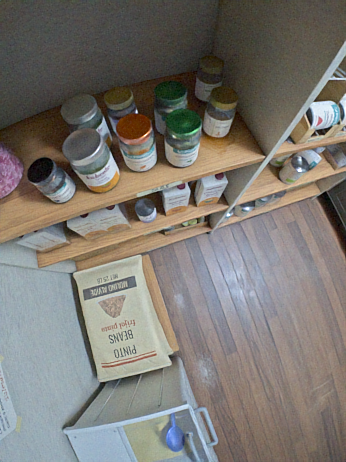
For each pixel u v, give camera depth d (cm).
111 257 116.3
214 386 106.3
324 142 51.5
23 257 69.6
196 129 37.3
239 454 92.4
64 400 62.2
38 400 50.5
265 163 52.8
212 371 108.9
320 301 119.1
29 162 49.6
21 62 39.2
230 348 112.6
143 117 38.4
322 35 22.0
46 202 46.2
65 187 41.8
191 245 130.4
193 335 115.1
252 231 132.8
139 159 42.4
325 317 116.1
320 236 131.6
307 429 94.8
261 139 48.9
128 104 42.0
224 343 113.5
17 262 65.2
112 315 87.3
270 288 122.3
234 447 94.1
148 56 50.7
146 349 83.4
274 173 88.9
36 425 44.2
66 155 34.1
